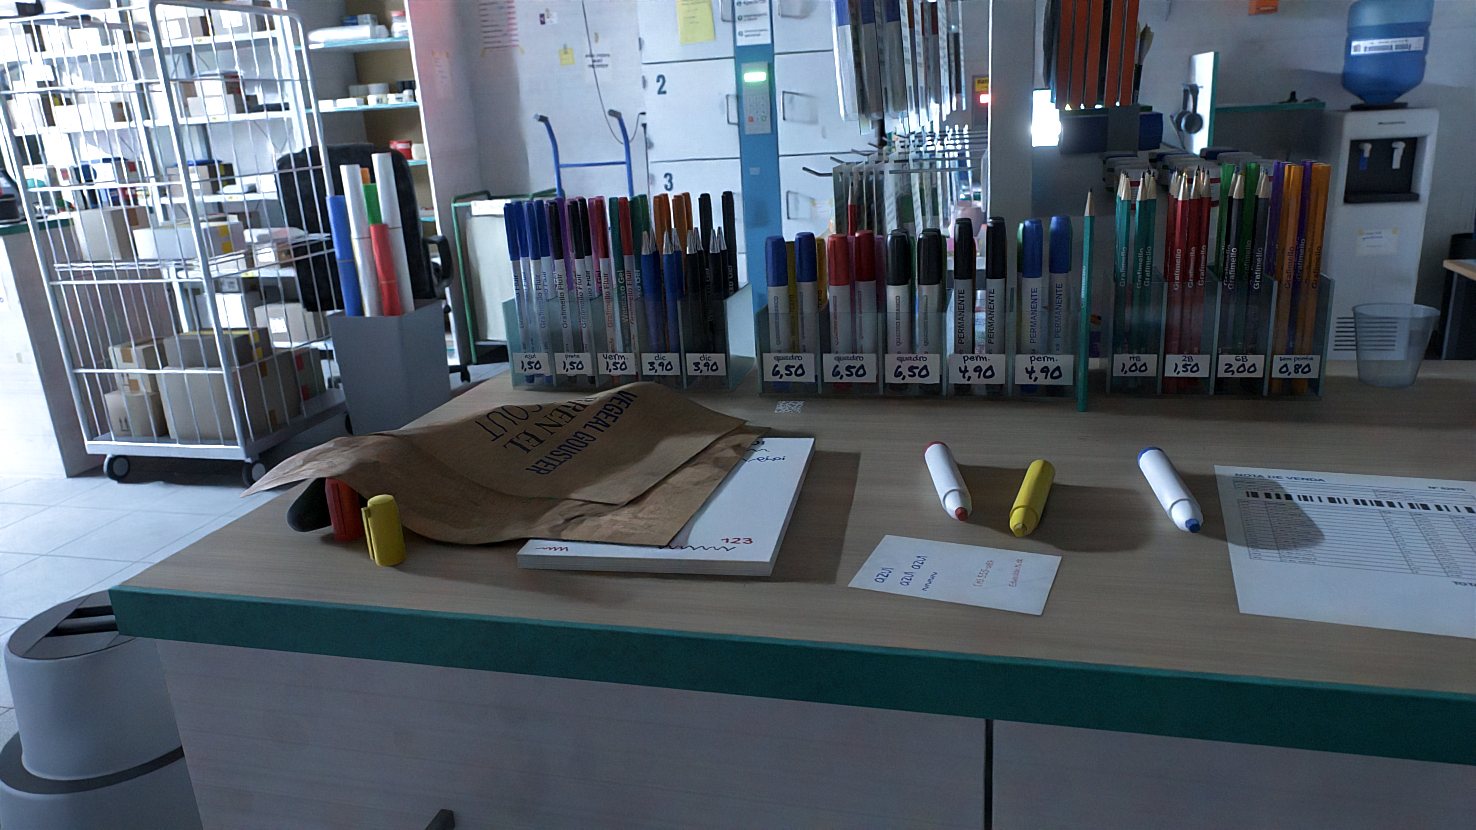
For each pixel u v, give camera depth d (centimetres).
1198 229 80.8
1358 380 83.9
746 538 58.7
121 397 350.0
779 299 87.9
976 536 59.3
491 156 509.8
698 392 92.5
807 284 88.8
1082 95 100.9
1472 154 402.4
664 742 53.7
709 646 49.8
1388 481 63.3
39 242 331.8
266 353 352.6
